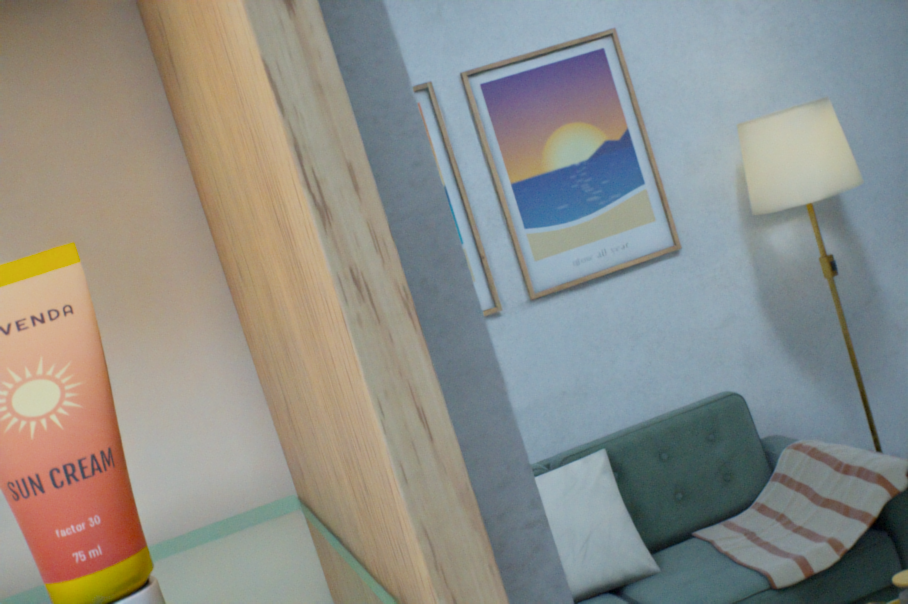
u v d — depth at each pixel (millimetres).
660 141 4170
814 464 3775
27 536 401
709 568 3589
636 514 3906
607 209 4123
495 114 4027
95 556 396
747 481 3984
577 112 4094
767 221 4268
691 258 4201
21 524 401
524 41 4053
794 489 3813
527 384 4067
